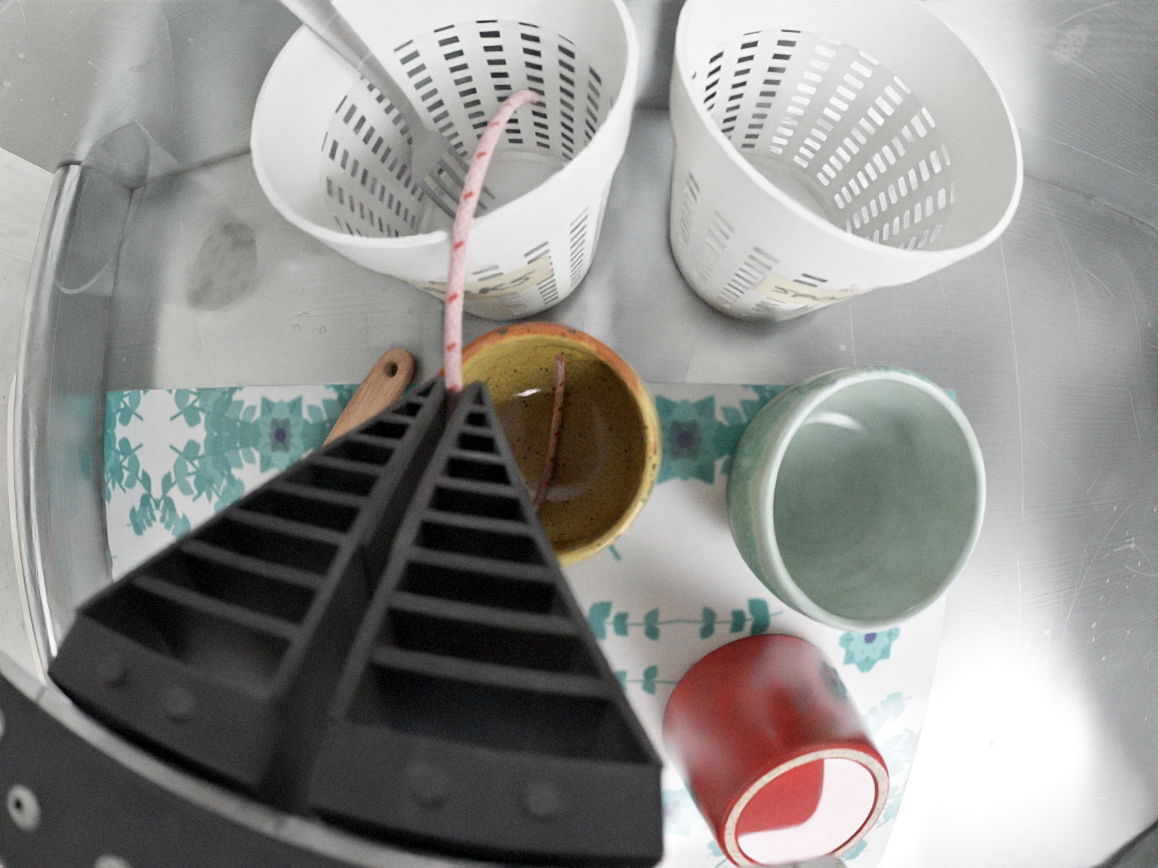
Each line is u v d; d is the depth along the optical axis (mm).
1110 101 147
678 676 250
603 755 69
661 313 257
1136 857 202
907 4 122
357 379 259
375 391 248
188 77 176
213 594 75
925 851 241
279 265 262
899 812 243
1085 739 239
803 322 255
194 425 260
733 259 176
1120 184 217
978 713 244
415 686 66
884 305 254
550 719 69
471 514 103
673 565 252
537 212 125
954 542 182
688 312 256
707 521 252
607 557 252
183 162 255
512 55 180
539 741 73
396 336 259
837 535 238
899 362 253
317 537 80
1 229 305
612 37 135
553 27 155
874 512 236
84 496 245
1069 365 250
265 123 125
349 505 89
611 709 65
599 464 241
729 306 235
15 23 71
